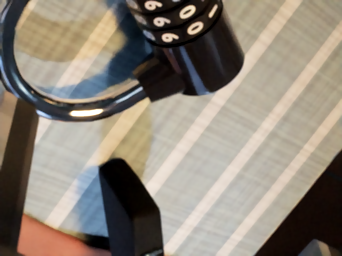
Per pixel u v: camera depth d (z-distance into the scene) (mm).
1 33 246
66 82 290
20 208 124
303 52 334
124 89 283
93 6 276
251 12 309
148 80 279
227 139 344
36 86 285
